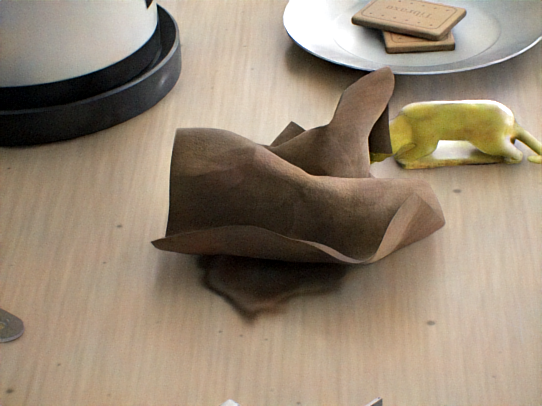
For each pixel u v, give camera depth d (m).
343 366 0.700
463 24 0.986
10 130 0.877
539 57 0.951
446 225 0.795
